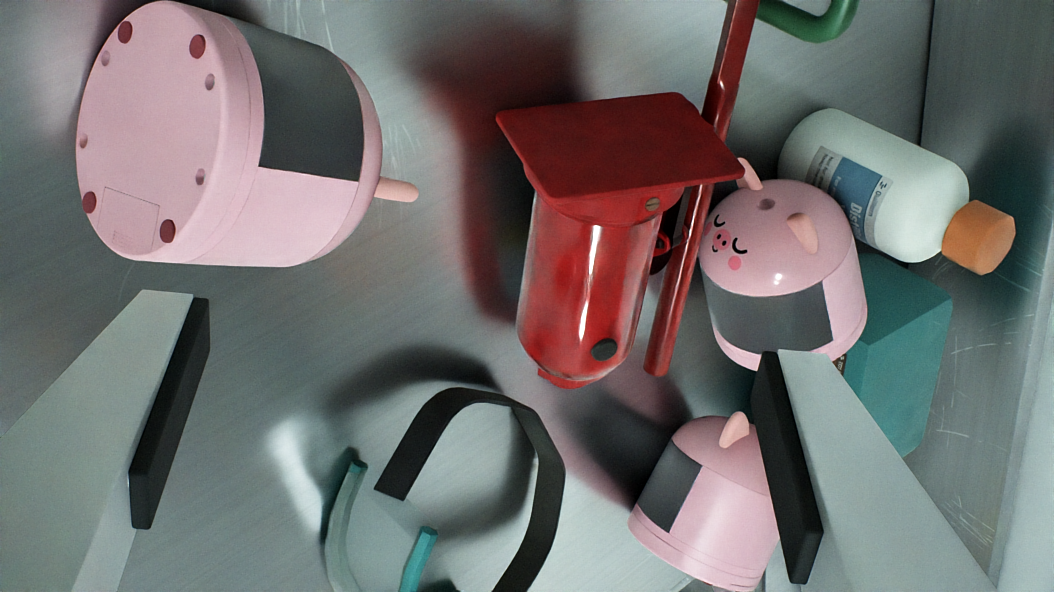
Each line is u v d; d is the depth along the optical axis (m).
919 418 0.866
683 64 0.673
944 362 0.939
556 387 0.727
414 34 0.554
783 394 0.159
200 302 0.161
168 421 0.144
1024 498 0.974
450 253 0.627
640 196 0.575
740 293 0.701
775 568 1.005
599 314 0.620
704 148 0.600
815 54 0.741
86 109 0.467
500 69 0.594
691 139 0.604
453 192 0.610
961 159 0.835
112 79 0.457
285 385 0.598
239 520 0.618
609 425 0.777
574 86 0.630
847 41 0.755
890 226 0.710
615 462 0.799
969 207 0.698
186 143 0.426
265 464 0.612
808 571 0.143
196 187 0.421
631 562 0.864
